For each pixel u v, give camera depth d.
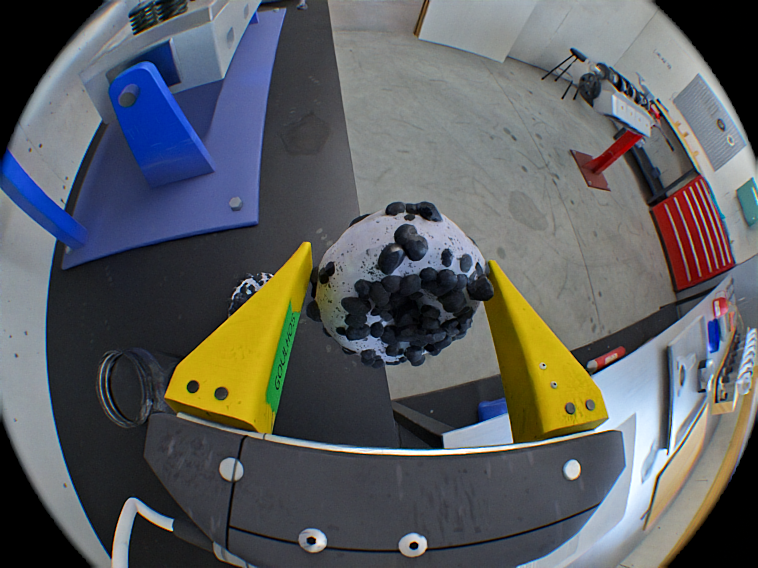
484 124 1.767
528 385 0.087
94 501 0.184
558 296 1.488
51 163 0.221
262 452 0.054
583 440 0.059
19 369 0.140
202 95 0.398
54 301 0.261
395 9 2.264
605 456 0.054
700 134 1.088
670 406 0.400
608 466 0.052
